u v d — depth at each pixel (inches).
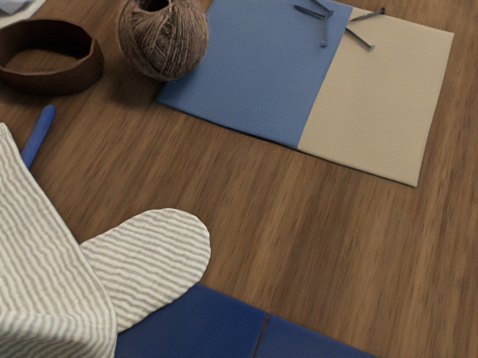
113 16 17.83
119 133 15.24
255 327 12.24
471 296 12.76
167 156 14.83
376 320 12.42
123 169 14.59
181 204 14.01
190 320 12.31
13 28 15.97
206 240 13.28
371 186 14.36
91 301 12.19
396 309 12.56
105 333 11.53
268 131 15.19
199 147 15.01
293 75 16.36
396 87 16.22
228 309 12.44
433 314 12.51
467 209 14.02
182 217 13.61
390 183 14.42
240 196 14.16
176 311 12.42
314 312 12.50
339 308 12.56
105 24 17.62
